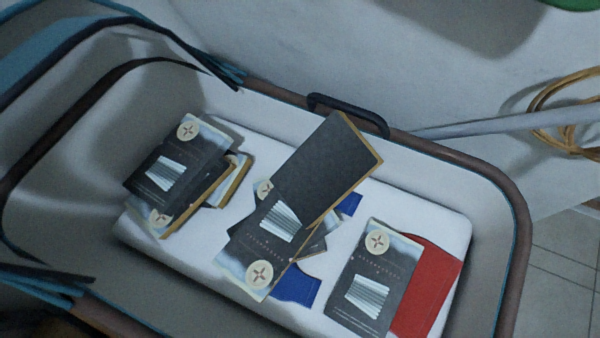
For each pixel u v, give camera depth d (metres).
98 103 0.509
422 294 0.510
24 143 0.449
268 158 0.634
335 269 0.538
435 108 0.585
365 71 0.570
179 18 0.674
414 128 0.695
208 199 0.557
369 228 0.536
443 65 0.469
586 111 0.322
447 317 0.532
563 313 1.040
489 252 0.467
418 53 0.468
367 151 0.438
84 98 0.496
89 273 0.421
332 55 0.567
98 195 0.557
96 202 0.556
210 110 0.678
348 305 0.486
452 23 0.392
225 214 0.585
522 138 0.556
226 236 0.568
